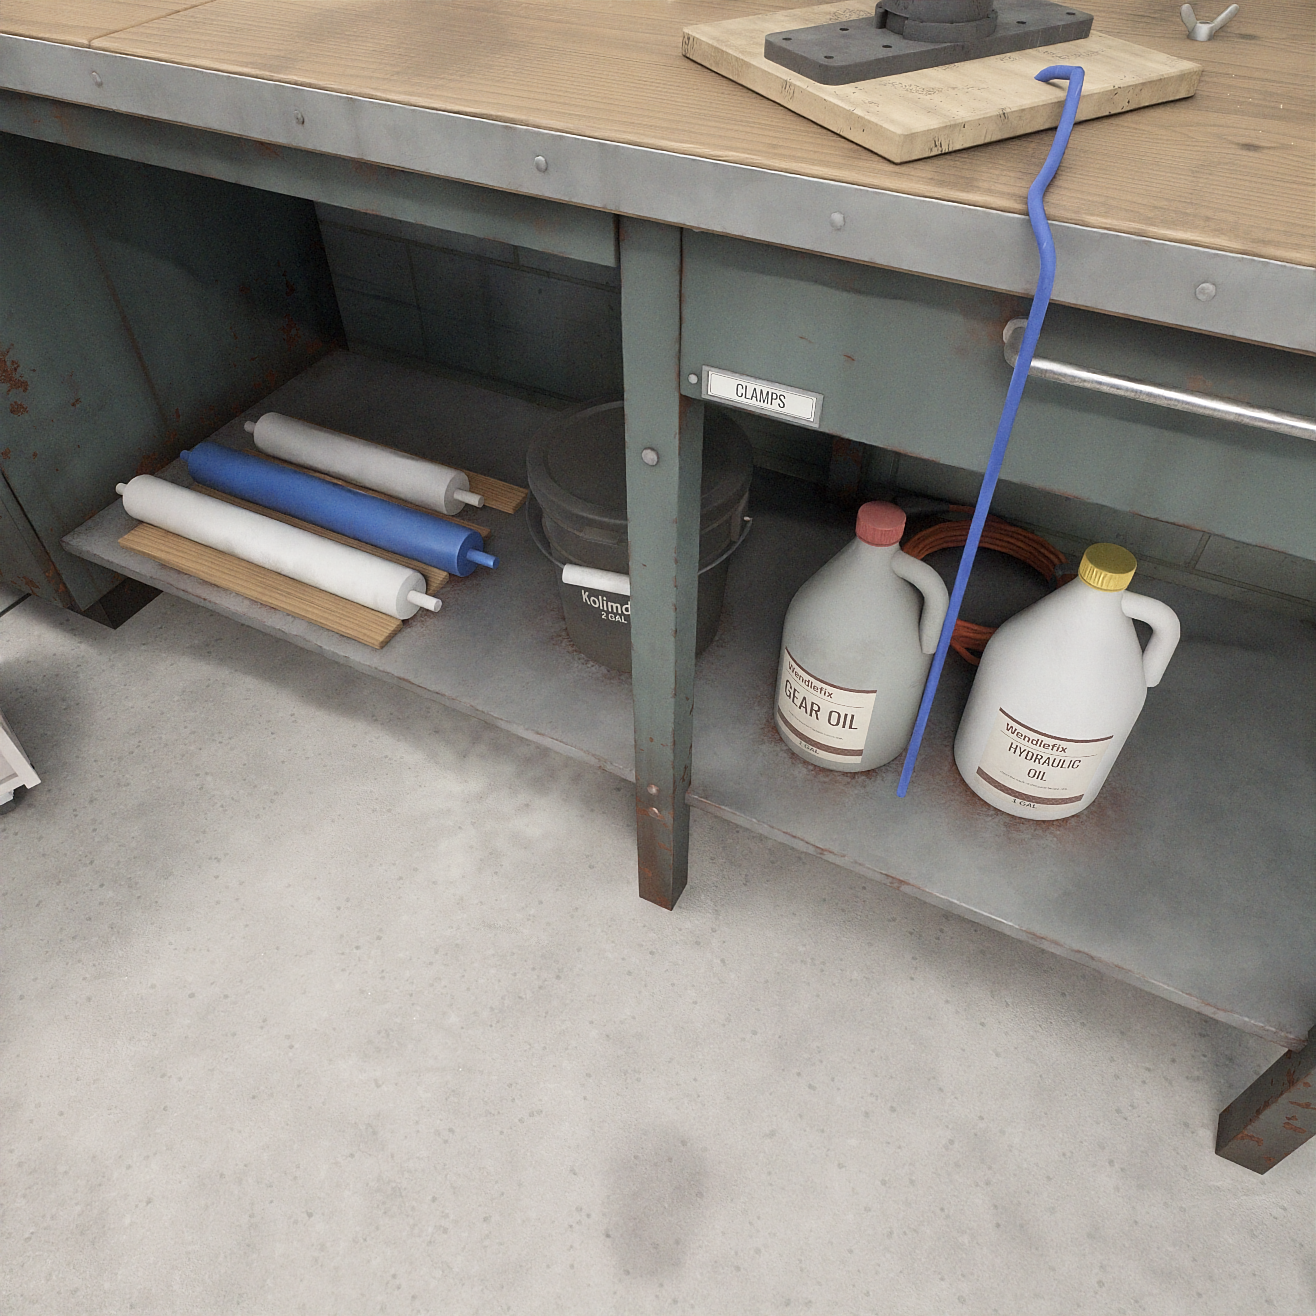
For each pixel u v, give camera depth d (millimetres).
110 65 671
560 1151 1007
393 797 1314
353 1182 987
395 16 708
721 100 577
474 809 1300
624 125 549
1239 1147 974
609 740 1122
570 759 1357
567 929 1179
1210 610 1267
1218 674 1189
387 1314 910
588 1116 1031
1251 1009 900
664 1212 968
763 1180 987
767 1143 1011
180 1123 1027
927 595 939
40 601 1584
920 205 491
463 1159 1002
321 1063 1070
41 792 1322
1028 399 576
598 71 617
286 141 645
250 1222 963
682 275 627
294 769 1347
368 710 1421
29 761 1257
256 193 1486
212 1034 1092
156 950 1163
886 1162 998
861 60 542
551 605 1278
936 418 610
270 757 1362
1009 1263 936
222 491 1423
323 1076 1060
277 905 1203
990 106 519
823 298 593
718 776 1086
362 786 1327
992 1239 950
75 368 1317
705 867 1238
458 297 1585
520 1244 949
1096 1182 985
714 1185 984
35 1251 946
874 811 1053
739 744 1117
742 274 607
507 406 1607
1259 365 509
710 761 1101
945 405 602
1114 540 1338
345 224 1594
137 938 1173
